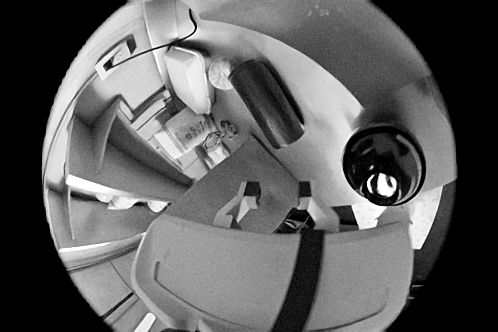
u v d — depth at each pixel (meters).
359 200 0.217
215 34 0.166
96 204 0.336
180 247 0.065
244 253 0.058
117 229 0.415
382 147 0.072
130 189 0.330
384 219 0.246
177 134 0.435
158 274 0.053
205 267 0.055
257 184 0.104
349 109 0.131
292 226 3.336
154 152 0.646
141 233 0.618
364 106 0.102
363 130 0.097
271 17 0.072
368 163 0.092
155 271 0.053
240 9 0.073
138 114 0.348
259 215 0.333
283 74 0.170
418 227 0.112
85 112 0.125
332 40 0.058
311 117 0.196
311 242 0.052
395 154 0.061
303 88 0.166
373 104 0.095
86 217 0.213
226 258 0.057
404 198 0.064
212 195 0.324
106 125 0.205
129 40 0.101
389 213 0.233
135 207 0.758
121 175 0.314
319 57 0.097
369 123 0.082
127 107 0.302
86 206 0.244
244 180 0.356
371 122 0.081
